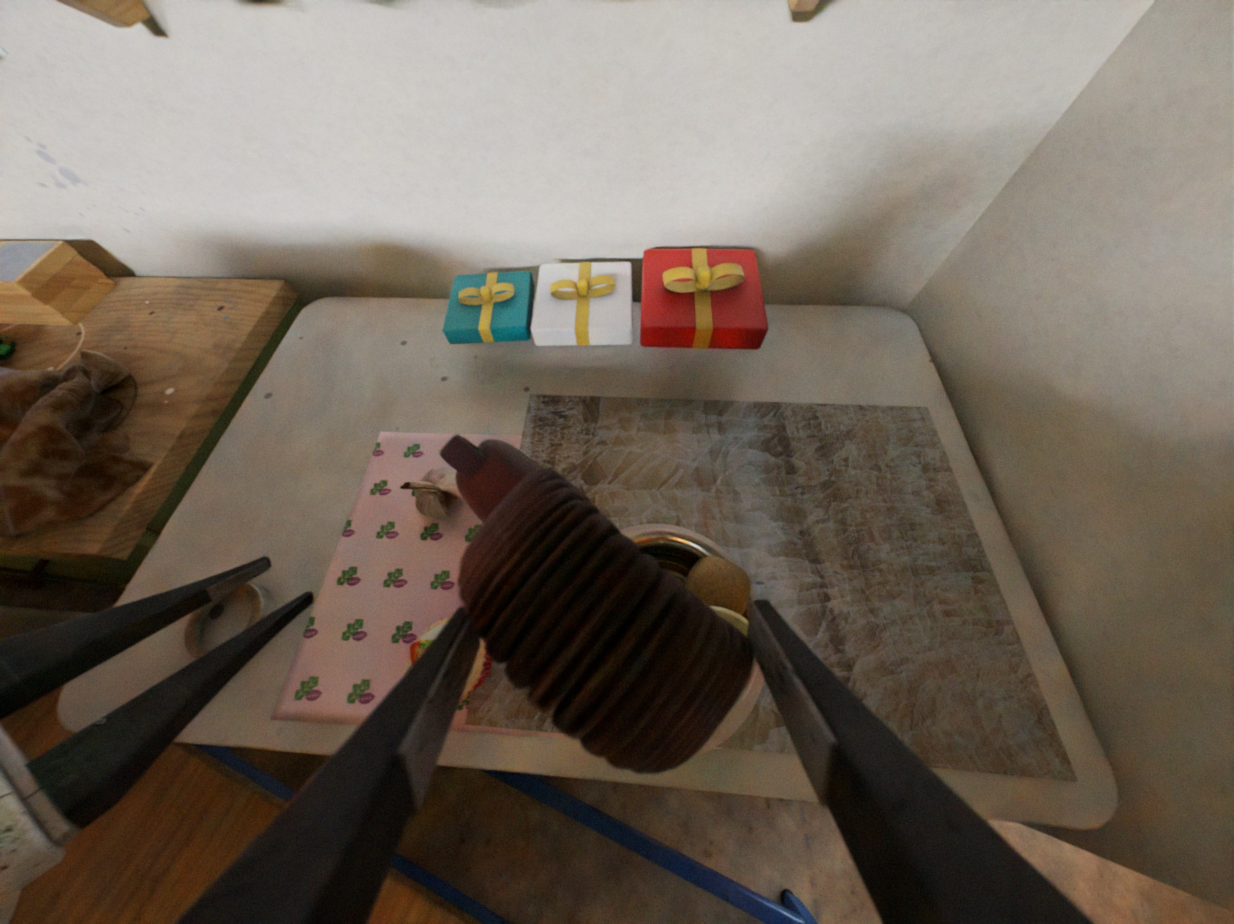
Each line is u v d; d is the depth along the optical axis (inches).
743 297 17.64
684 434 18.67
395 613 15.38
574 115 16.38
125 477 17.59
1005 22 13.38
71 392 18.19
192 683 9.08
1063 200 15.17
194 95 16.73
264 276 24.85
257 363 23.15
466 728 13.50
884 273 21.78
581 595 2.96
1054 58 14.06
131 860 16.23
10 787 7.27
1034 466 15.80
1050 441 15.24
